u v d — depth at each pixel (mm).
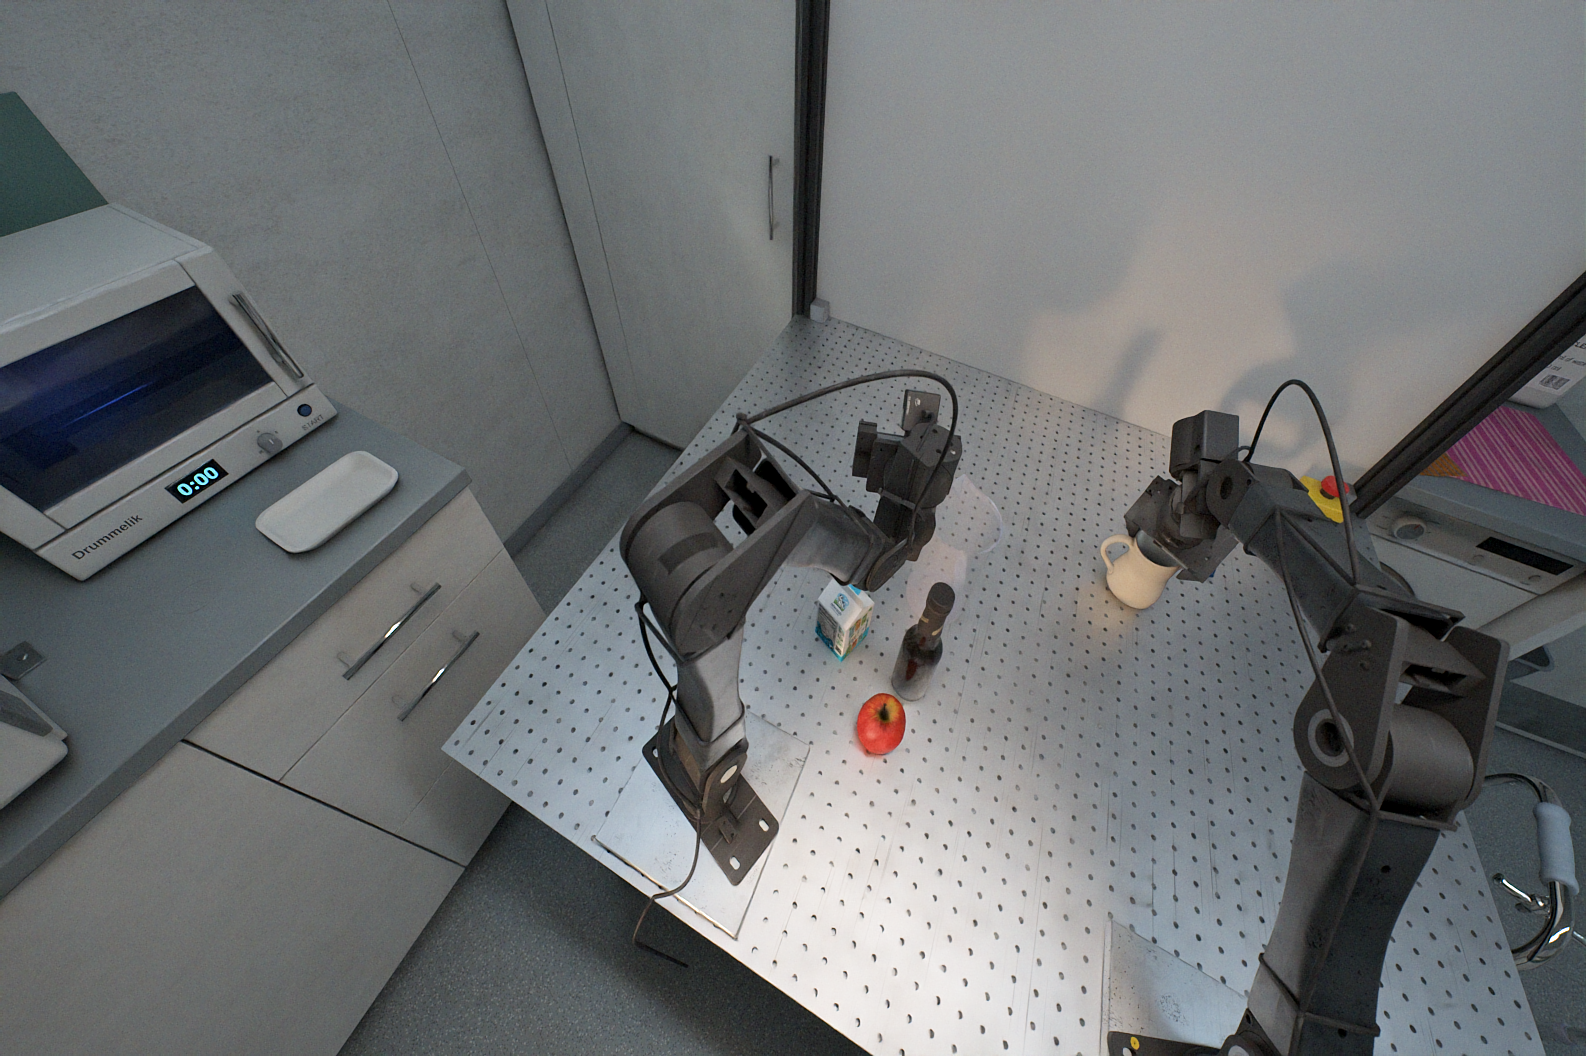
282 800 772
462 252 1360
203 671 642
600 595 785
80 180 790
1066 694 745
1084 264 979
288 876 816
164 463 728
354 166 1096
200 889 706
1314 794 406
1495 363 802
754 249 1376
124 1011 666
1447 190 726
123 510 705
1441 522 1099
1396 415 910
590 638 743
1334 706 371
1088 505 971
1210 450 610
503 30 1290
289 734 753
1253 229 842
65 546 667
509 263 1494
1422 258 778
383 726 893
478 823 1203
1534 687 1579
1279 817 666
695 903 555
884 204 1072
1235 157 800
